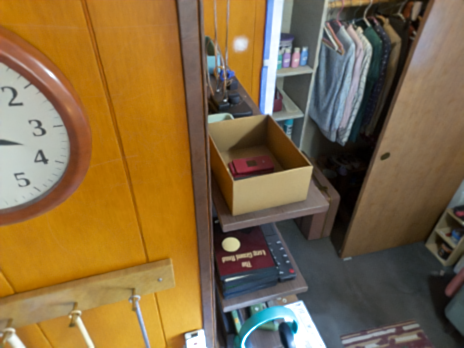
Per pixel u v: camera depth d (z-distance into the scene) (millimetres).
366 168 3002
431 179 2279
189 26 372
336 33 2097
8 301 548
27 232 491
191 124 445
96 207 496
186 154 480
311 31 2058
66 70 373
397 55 2019
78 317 578
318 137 2992
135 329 719
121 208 509
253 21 1316
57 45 356
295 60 2106
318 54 2055
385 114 2304
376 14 2145
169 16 366
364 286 2454
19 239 495
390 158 2043
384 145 1960
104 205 498
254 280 819
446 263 2570
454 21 1584
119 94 403
